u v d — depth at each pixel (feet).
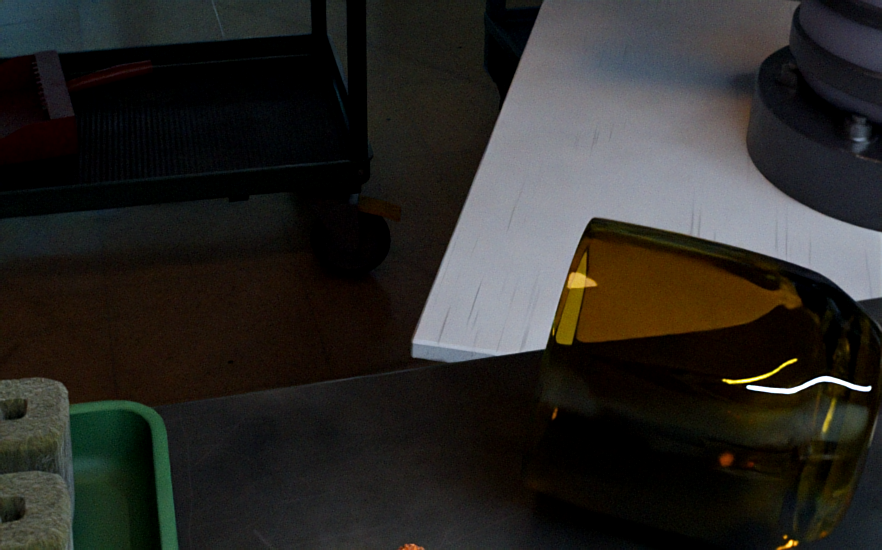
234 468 1.293
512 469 1.301
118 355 6.371
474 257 2.488
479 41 9.556
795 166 2.662
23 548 1.007
